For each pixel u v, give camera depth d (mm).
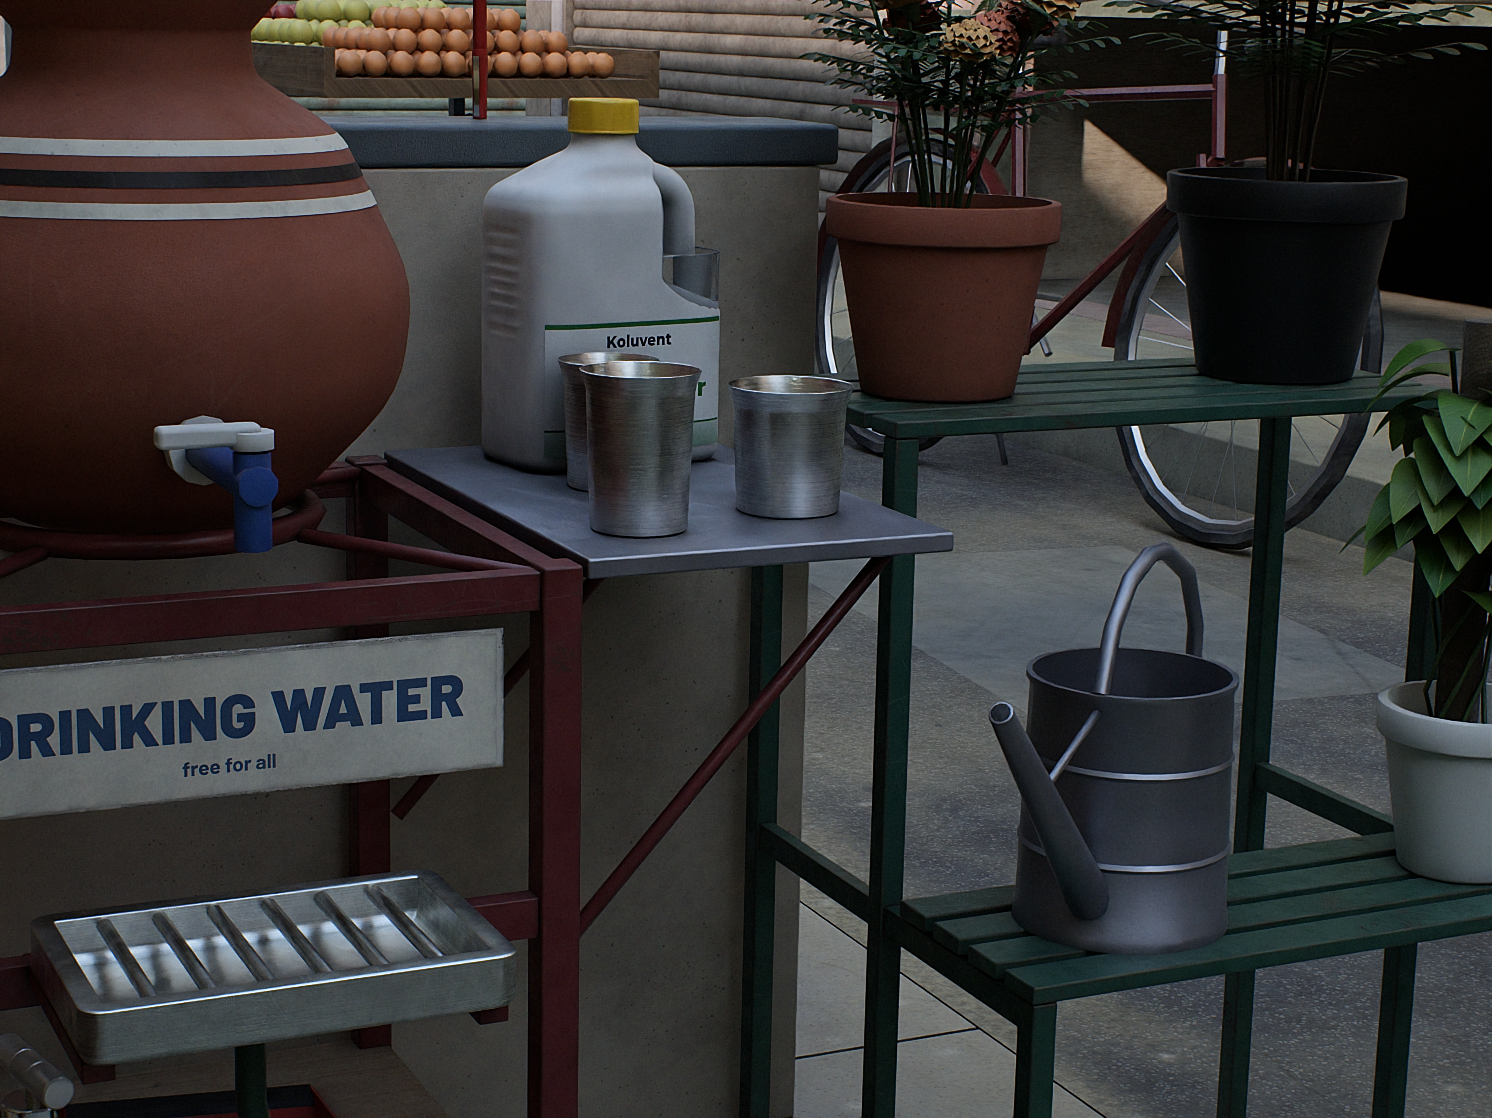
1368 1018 2687
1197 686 1740
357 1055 1846
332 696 1411
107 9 1408
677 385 1504
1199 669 1737
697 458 1773
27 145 1387
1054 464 5923
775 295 1930
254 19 1473
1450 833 1798
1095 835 1655
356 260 1451
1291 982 2782
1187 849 1658
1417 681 1878
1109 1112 2444
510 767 1915
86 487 1424
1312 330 1903
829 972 2782
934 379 1785
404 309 1505
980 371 1788
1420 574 1938
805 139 1914
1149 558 1687
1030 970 1631
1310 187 1858
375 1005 1290
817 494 1587
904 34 1770
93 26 1418
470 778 1903
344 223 1453
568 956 1504
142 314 1368
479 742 1453
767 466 1580
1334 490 5137
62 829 1782
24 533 1453
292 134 1446
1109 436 5855
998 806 3374
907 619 1746
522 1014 1959
